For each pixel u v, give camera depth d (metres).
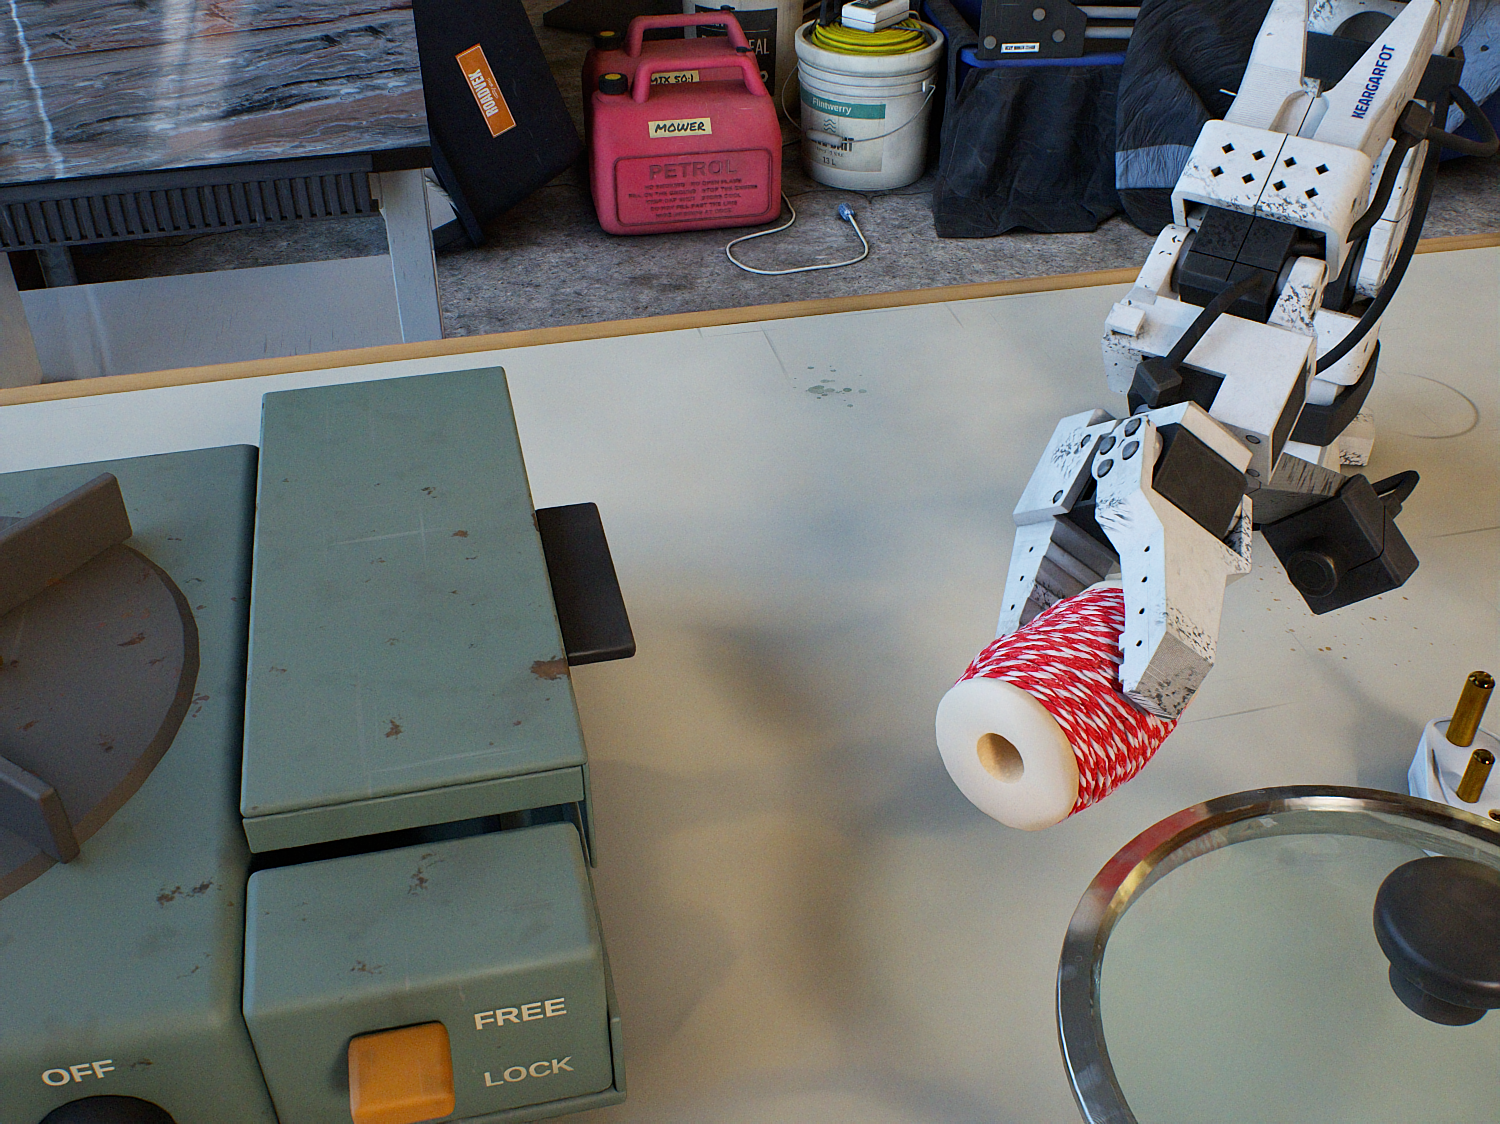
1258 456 0.436
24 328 1.950
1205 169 0.464
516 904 0.373
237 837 0.393
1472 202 3.122
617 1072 0.391
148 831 0.392
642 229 2.927
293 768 0.386
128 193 1.196
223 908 0.372
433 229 2.818
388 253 2.879
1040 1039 0.432
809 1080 0.421
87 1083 0.346
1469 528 0.645
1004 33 2.888
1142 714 0.384
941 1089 0.418
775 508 0.655
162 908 0.370
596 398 0.733
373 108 1.336
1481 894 0.308
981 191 3.064
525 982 0.361
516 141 2.776
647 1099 0.416
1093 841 0.495
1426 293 0.834
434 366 0.759
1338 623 0.590
